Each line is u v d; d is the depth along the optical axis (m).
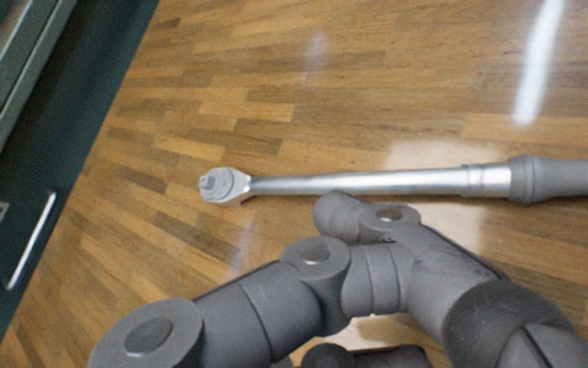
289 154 0.239
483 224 0.155
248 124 0.276
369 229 0.085
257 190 0.224
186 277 0.258
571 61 0.157
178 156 0.320
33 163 0.463
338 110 0.227
